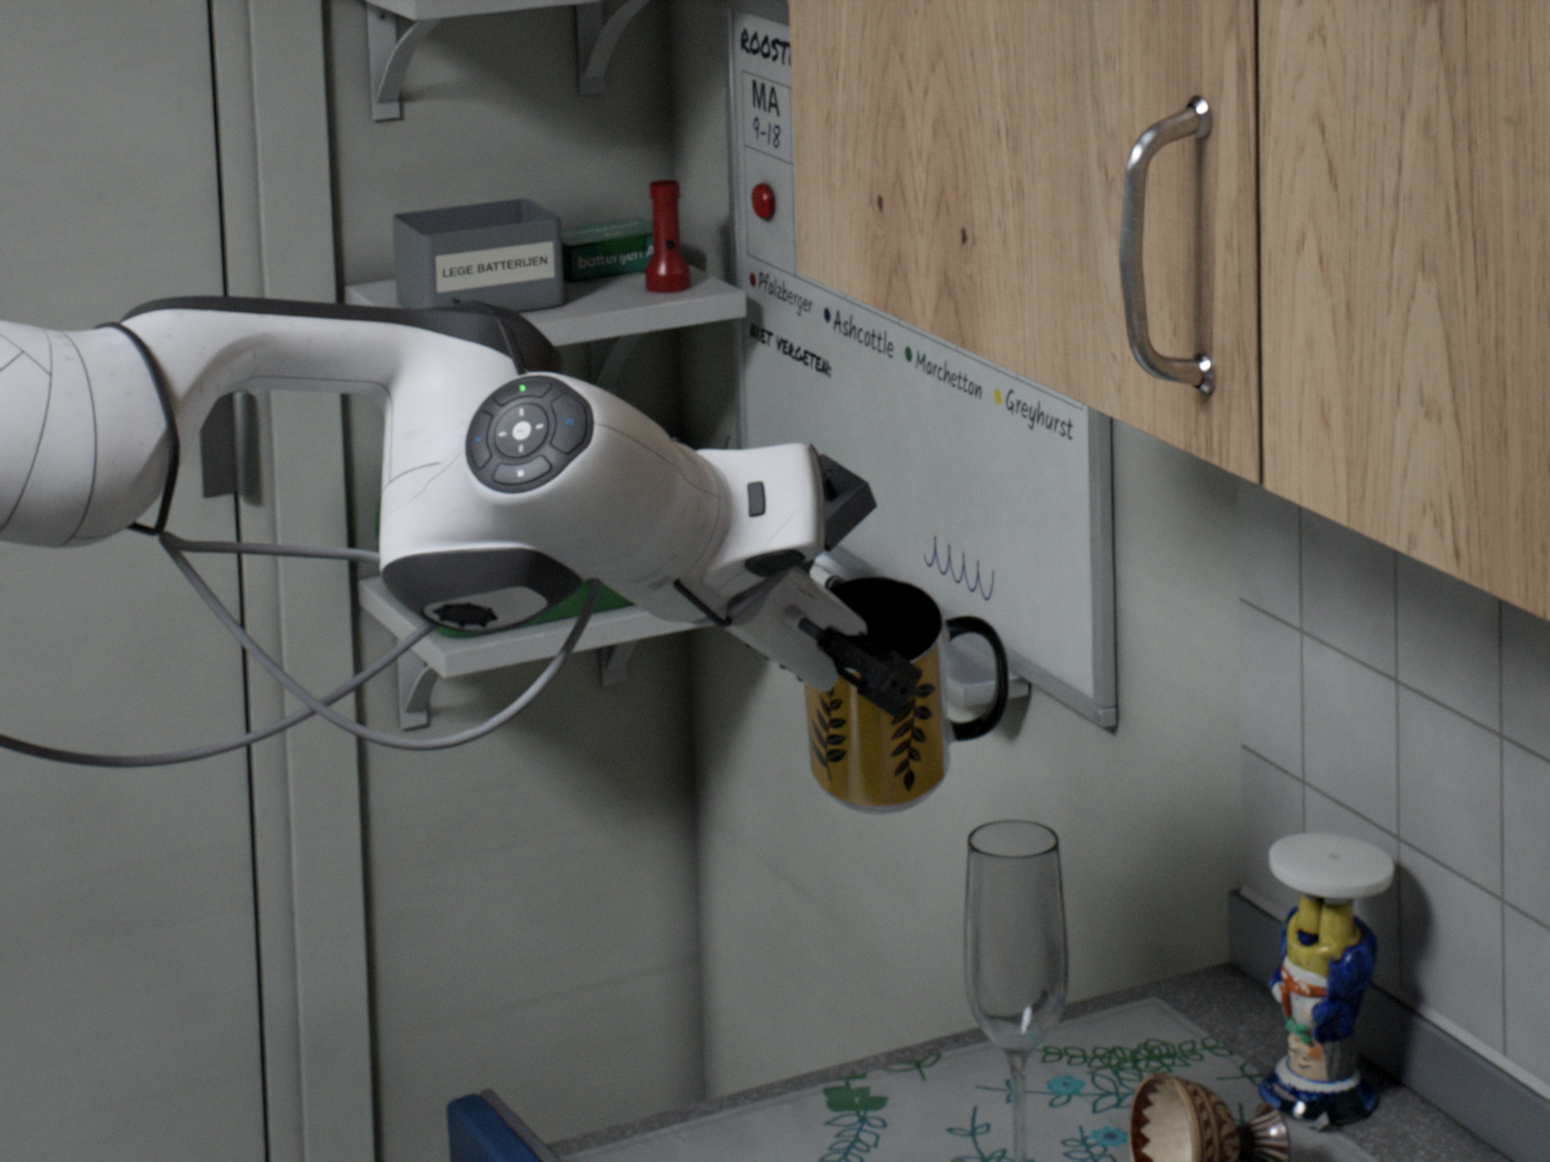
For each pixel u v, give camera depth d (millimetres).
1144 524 2366
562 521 1807
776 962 3006
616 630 2835
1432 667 2063
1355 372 1555
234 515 2899
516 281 2792
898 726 2050
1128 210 1634
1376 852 2094
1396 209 1513
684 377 3063
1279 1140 1999
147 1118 2939
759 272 2875
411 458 1880
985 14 1831
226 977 2954
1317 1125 2070
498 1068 3081
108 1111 2923
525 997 3083
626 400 3048
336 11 2877
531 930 3077
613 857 3104
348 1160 3013
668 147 3033
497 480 1798
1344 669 2147
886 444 2692
